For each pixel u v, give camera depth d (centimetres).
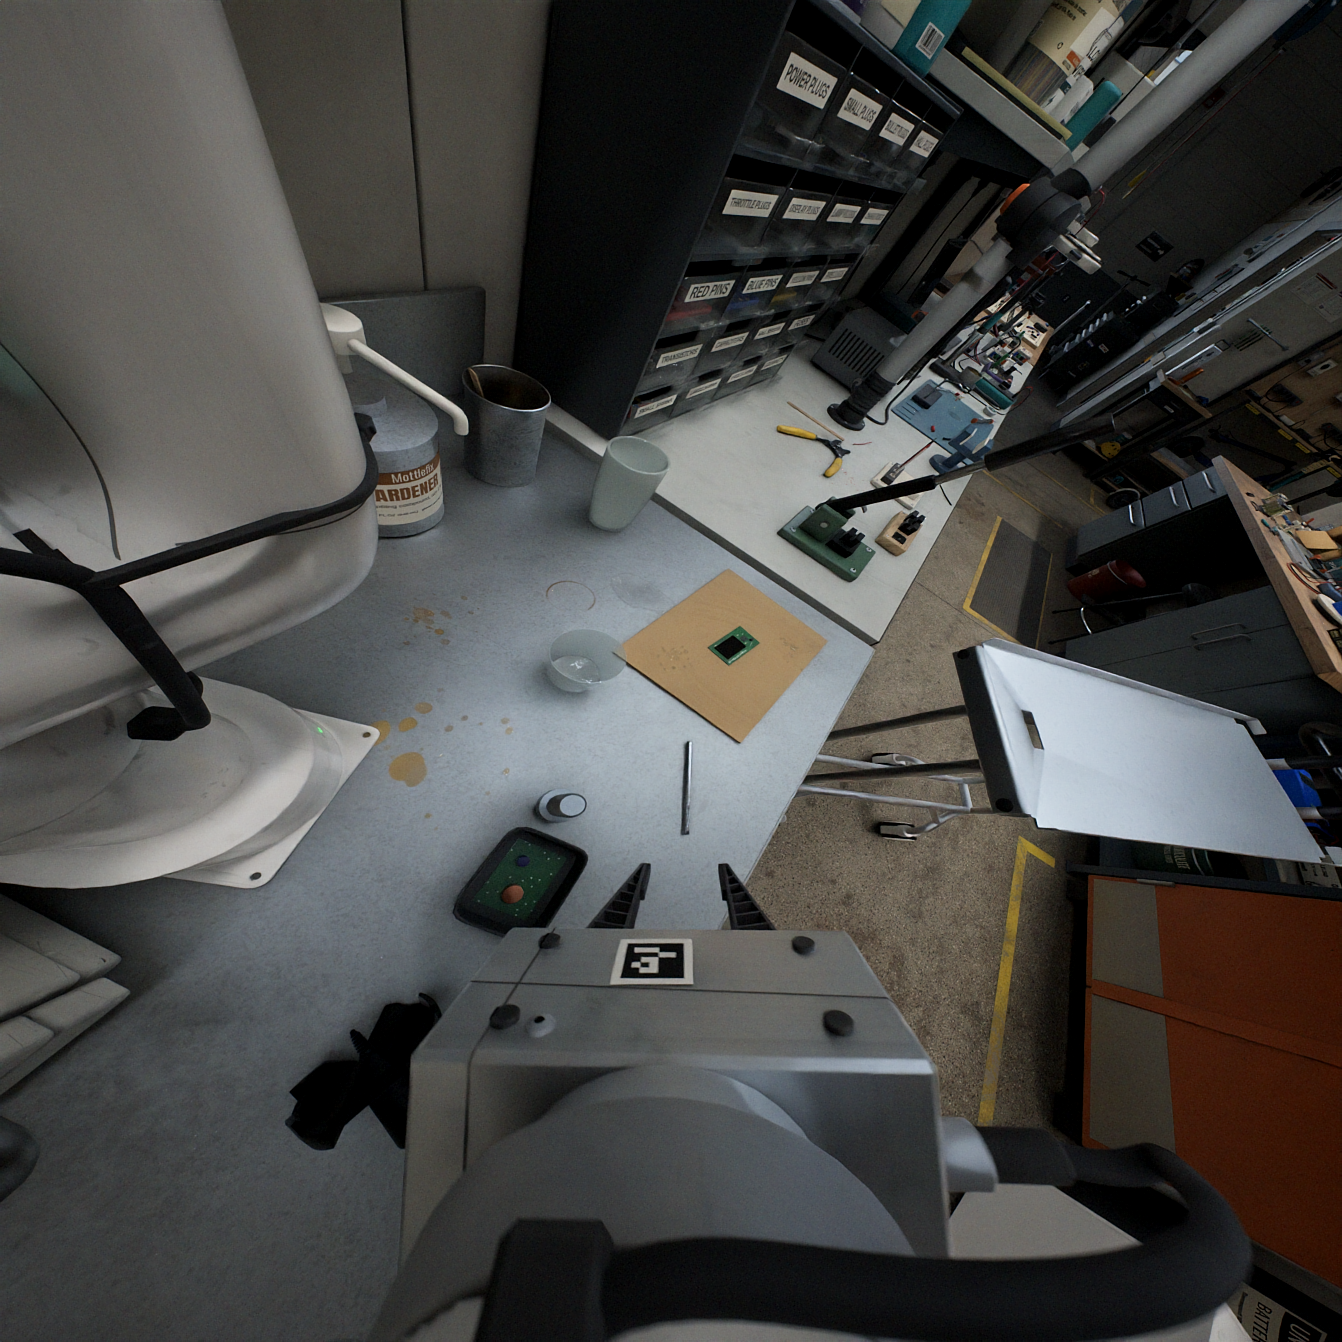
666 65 30.2
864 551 65.5
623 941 12.4
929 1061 8.3
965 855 159.0
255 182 5.6
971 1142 8.6
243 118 5.3
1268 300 354.5
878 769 81.1
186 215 5.3
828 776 91.7
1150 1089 114.1
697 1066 8.4
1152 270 622.7
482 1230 5.5
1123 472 447.1
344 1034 24.6
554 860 32.1
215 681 24.0
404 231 35.5
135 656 9.5
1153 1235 104.2
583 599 44.5
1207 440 432.3
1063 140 59.7
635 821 36.0
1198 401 383.0
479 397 37.5
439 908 28.7
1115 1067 121.3
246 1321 19.5
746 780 41.6
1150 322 538.9
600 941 12.5
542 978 10.9
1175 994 124.3
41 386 7.3
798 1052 8.5
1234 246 574.6
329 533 10.8
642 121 32.9
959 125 59.0
